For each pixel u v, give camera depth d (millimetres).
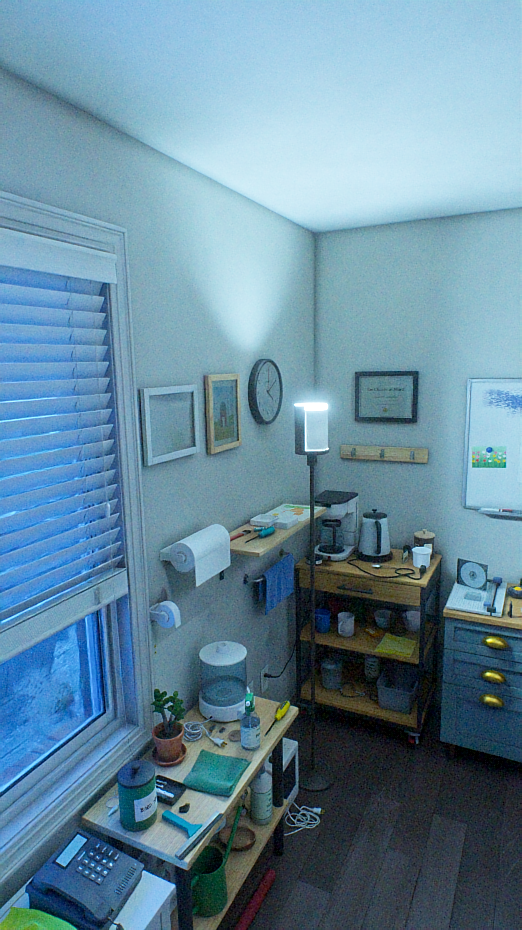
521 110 1500
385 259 2756
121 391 1637
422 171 1972
